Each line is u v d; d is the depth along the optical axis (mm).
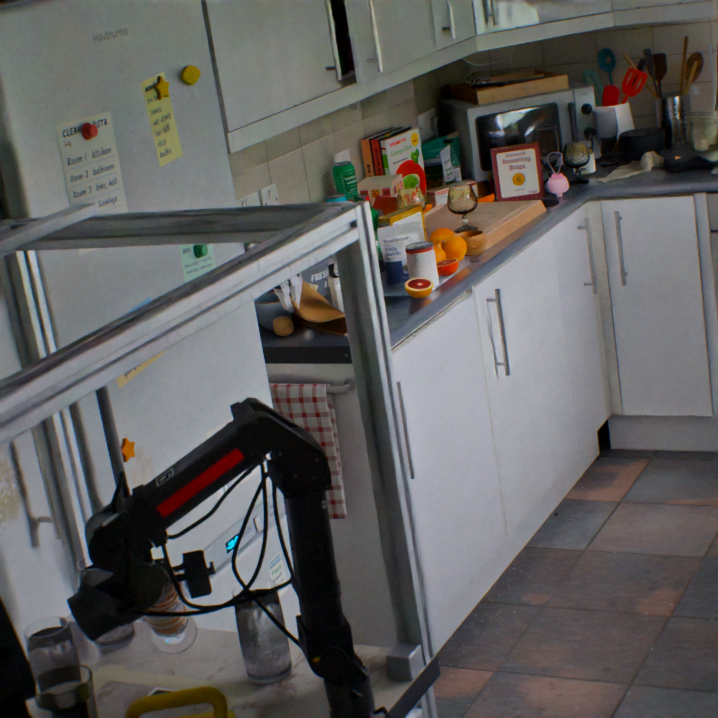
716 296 4710
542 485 4442
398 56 4181
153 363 2632
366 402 2005
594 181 4819
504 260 4130
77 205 2152
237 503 2873
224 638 2282
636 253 4782
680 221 4685
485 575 4221
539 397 4417
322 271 3926
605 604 4053
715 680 3598
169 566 1914
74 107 2437
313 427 3515
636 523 4512
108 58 2515
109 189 2518
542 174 4681
